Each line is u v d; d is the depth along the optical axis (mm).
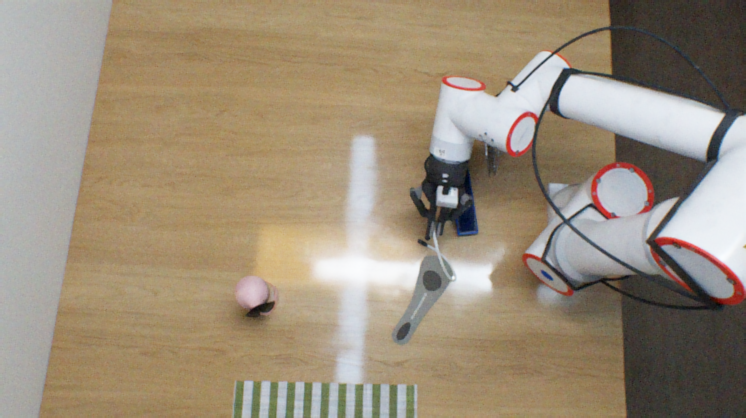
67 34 1255
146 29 1438
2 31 1039
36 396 1217
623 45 2354
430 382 1260
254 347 1270
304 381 1255
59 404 1235
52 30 1197
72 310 1280
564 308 1302
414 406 1246
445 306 1298
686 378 2061
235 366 1260
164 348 1265
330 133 1385
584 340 1286
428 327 1286
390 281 1308
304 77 1417
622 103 896
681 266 744
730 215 694
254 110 1395
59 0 1216
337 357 1268
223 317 1283
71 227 1319
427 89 1416
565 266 1065
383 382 1258
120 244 1315
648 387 2051
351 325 1284
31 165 1151
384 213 1343
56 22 1210
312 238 1327
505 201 1355
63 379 1247
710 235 689
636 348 2081
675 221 732
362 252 1322
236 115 1391
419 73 1425
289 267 1311
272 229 1330
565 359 1276
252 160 1366
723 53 2354
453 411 1247
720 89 2318
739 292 693
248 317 1284
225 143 1375
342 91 1411
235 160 1366
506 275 1316
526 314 1297
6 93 1060
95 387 1244
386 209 1346
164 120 1385
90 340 1266
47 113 1196
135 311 1282
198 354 1264
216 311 1286
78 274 1298
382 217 1341
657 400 2042
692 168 2240
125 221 1328
